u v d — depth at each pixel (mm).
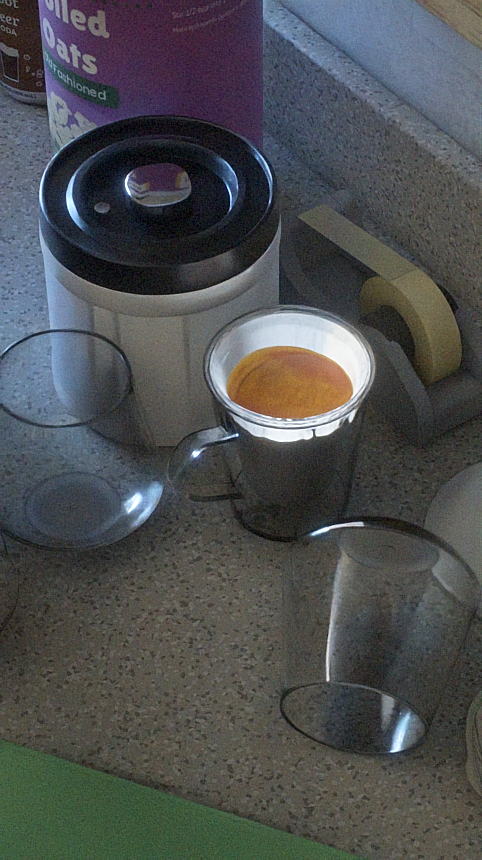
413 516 1150
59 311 1156
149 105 1209
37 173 1347
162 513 1152
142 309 1114
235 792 1031
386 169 1271
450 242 1248
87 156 1162
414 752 1046
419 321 1160
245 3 1196
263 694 1070
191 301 1113
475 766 969
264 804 1026
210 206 1141
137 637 1095
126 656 1087
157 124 1180
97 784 1023
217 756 1045
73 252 1110
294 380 1109
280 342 1122
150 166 1146
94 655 1087
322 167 1332
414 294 1163
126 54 1186
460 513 1113
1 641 1094
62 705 1066
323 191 1333
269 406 1096
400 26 1241
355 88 1265
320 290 1239
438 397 1179
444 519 1123
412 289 1165
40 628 1100
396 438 1189
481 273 1236
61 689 1073
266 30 1316
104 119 1222
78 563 1129
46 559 1131
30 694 1071
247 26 1209
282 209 1322
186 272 1100
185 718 1060
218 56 1201
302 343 1122
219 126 1173
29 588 1118
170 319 1120
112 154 1162
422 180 1244
